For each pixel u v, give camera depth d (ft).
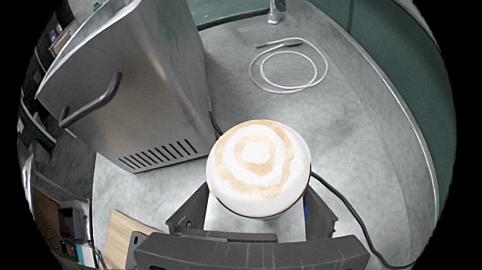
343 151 0.917
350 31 0.948
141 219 0.936
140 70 0.504
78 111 0.437
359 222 0.710
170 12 0.679
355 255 0.176
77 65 0.402
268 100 1.171
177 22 0.776
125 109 0.617
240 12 1.767
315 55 1.307
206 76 1.294
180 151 0.929
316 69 1.217
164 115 0.692
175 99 0.640
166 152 0.913
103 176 1.134
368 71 0.851
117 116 0.634
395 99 0.685
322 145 0.960
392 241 0.599
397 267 0.437
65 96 0.469
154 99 0.615
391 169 0.794
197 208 0.425
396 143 0.746
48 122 7.864
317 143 0.972
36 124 4.888
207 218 0.889
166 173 1.055
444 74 0.278
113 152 0.821
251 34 1.582
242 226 0.840
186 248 0.226
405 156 0.675
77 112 0.437
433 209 0.384
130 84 0.535
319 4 1.148
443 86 0.321
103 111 0.592
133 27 0.387
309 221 0.414
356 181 0.824
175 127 0.766
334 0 0.934
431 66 0.377
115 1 0.964
